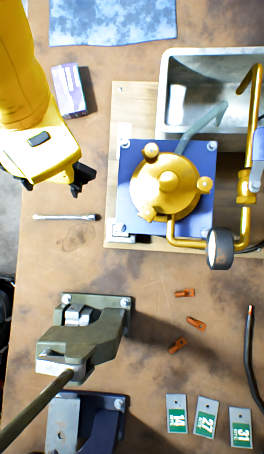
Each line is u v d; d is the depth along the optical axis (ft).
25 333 2.183
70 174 1.283
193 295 2.107
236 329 2.094
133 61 2.172
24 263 2.194
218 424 2.092
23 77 0.769
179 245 1.436
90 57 2.191
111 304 2.104
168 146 1.539
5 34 0.651
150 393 2.122
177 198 1.382
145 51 2.168
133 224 1.543
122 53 2.177
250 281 2.094
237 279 2.099
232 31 2.133
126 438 2.127
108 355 1.552
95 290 2.158
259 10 2.125
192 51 1.662
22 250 2.196
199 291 2.113
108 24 2.183
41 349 1.493
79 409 1.928
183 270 2.122
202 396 2.101
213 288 2.108
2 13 0.624
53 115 0.918
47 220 2.190
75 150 0.929
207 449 2.094
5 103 0.796
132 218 1.544
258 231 2.039
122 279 2.148
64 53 2.203
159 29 2.158
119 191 1.550
